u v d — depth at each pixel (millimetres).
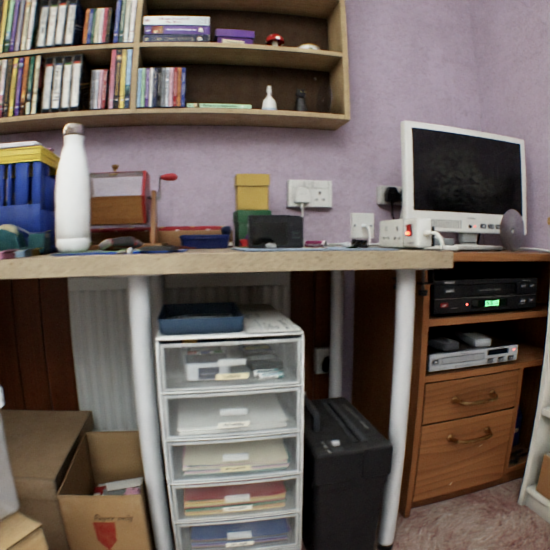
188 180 1315
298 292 1411
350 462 828
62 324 1270
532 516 968
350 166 1413
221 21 1268
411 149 1124
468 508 1060
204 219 1338
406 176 1131
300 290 1412
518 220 1094
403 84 1420
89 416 1141
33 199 875
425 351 1001
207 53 1191
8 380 1248
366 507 859
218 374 764
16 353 1247
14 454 865
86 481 950
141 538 761
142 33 1145
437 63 1438
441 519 1027
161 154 1289
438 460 1049
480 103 1484
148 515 813
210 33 1151
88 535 736
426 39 1420
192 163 1311
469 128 1490
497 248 1153
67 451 914
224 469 786
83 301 1197
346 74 1231
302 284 1411
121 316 1220
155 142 1281
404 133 1119
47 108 1093
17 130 1151
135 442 1044
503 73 1323
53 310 1260
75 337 1203
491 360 1058
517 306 1066
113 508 743
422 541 943
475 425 1061
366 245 826
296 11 1284
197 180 1320
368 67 1388
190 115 1185
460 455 1063
